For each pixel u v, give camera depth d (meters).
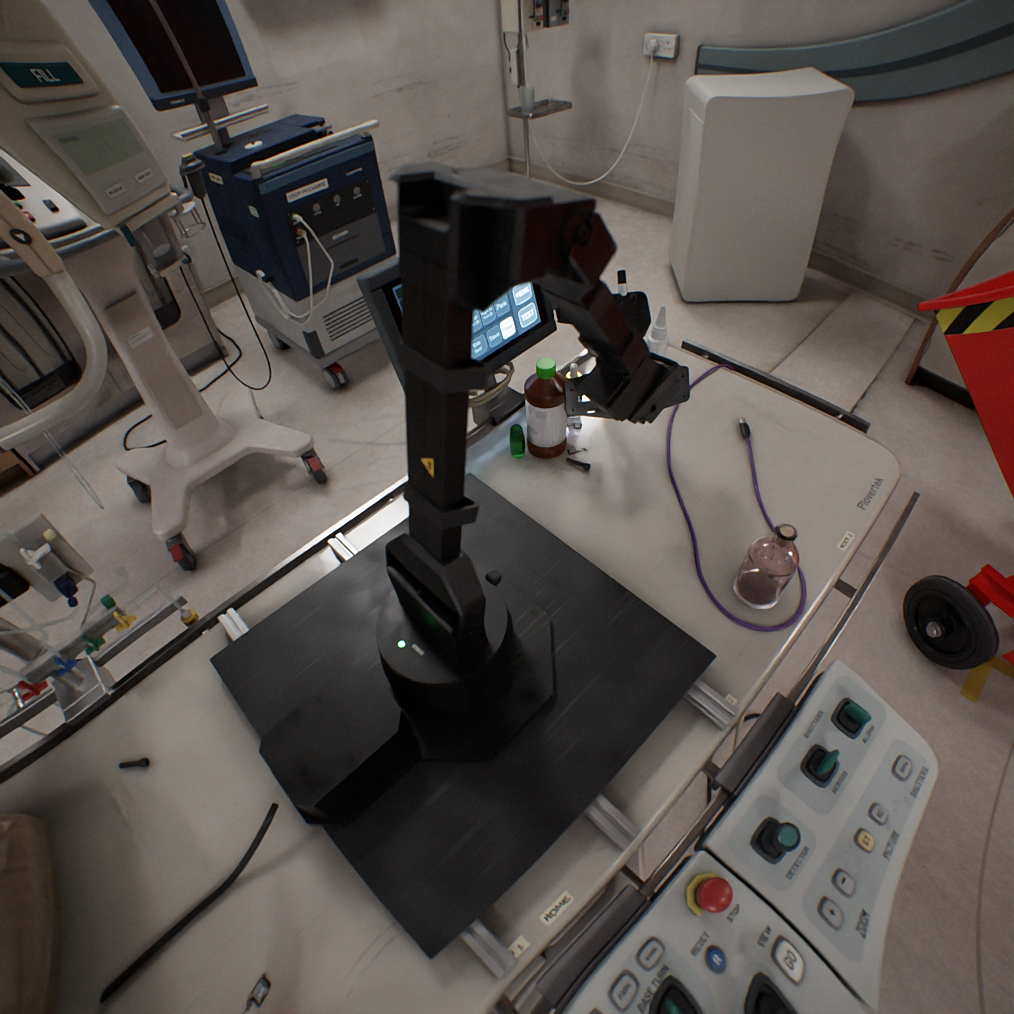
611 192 3.193
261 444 1.809
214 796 0.528
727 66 2.256
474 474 0.785
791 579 0.640
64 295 0.717
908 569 1.520
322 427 2.105
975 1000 0.983
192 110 2.182
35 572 0.515
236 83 1.717
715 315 2.393
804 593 0.622
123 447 2.127
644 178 2.984
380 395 2.206
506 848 0.464
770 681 1.359
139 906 0.465
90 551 1.794
